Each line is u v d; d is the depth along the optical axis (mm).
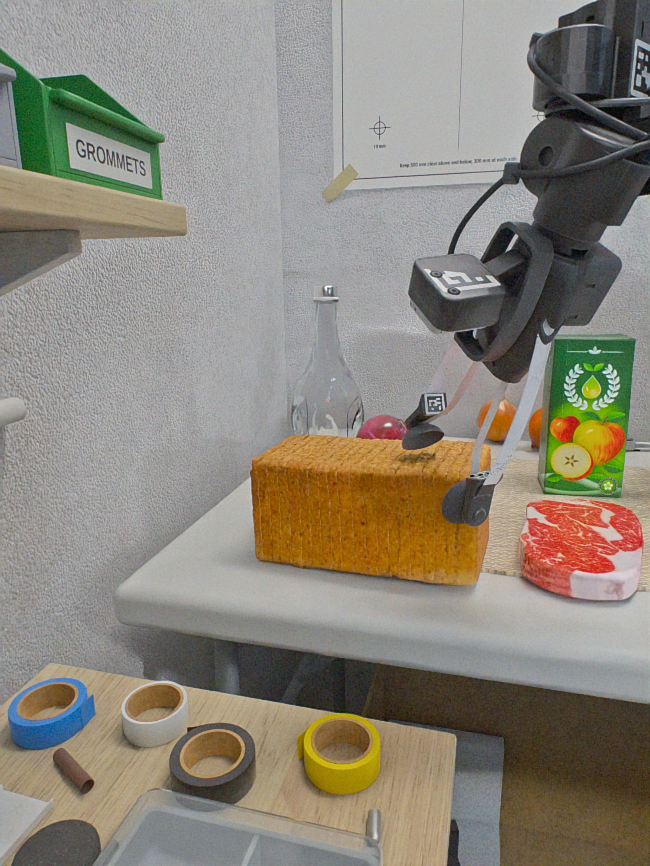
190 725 441
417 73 980
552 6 911
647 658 448
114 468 644
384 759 407
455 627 488
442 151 998
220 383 886
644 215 947
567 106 363
